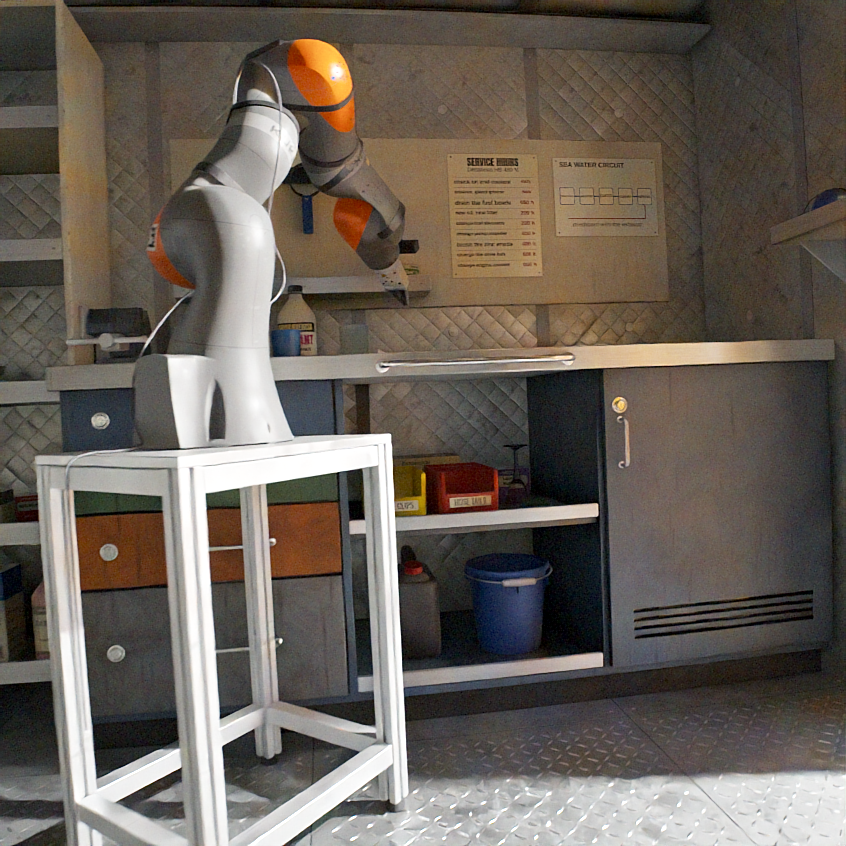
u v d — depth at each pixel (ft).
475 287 7.298
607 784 4.438
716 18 7.078
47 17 5.788
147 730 5.214
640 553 5.547
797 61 5.907
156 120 6.866
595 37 7.178
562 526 6.474
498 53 7.330
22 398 5.655
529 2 6.896
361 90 7.143
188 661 3.009
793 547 5.734
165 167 6.895
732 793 4.235
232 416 3.639
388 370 5.168
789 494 5.717
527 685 5.614
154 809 4.358
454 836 3.975
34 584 6.811
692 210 7.666
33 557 6.804
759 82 6.464
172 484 3.038
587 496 5.808
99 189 6.536
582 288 7.456
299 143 4.882
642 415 5.523
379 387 7.237
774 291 6.464
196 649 3.025
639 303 7.603
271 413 3.810
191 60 6.904
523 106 7.379
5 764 4.972
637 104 7.553
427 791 4.471
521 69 7.368
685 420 5.574
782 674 5.929
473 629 6.716
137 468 3.183
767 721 5.143
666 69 7.592
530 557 6.507
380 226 5.318
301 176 6.990
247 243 3.663
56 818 4.268
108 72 6.797
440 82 7.252
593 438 5.616
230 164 3.981
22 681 5.700
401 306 7.197
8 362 6.733
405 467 6.347
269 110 4.094
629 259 7.522
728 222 7.139
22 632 6.209
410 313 7.264
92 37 6.665
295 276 7.044
